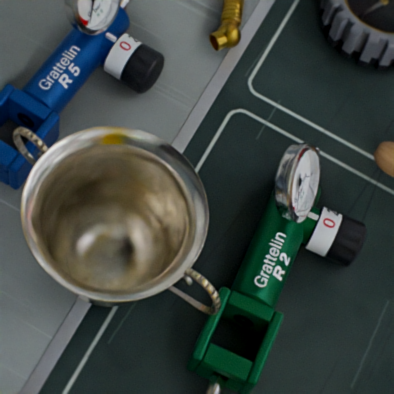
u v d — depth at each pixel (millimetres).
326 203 596
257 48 631
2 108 569
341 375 556
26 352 538
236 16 620
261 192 593
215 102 612
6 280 552
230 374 522
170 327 554
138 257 562
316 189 557
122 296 482
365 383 556
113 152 521
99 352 543
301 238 565
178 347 550
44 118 565
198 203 507
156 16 631
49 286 554
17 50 609
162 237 553
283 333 561
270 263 548
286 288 572
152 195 542
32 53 609
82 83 590
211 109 610
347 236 561
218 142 602
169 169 517
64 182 524
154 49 599
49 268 482
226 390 544
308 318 567
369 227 593
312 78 628
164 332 552
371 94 629
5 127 588
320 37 641
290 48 634
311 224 564
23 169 559
